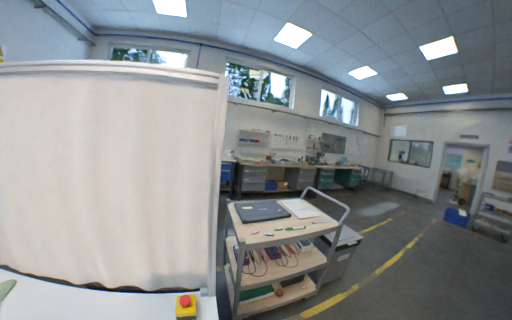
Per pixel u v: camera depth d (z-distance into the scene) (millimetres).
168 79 336
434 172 3166
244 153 3457
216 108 366
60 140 275
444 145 2973
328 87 4018
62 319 173
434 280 835
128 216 364
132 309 307
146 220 383
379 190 4429
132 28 2208
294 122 3779
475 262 805
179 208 416
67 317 187
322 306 867
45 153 251
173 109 380
